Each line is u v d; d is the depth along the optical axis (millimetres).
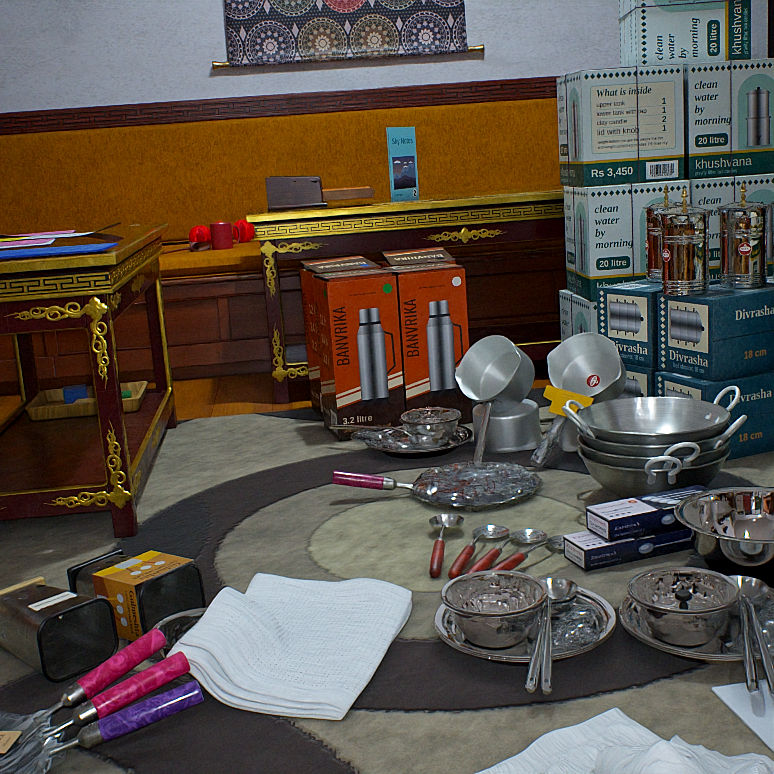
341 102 4433
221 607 1604
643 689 1478
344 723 1445
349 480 2358
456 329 2910
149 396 3096
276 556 2075
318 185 3348
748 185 2937
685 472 2088
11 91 4384
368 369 2862
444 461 2628
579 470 2480
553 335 3613
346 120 4431
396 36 4459
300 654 1612
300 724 1450
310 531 2201
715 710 1411
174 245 4430
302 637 1668
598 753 1220
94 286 2119
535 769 1267
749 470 2392
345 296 2808
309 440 2914
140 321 3827
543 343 3456
